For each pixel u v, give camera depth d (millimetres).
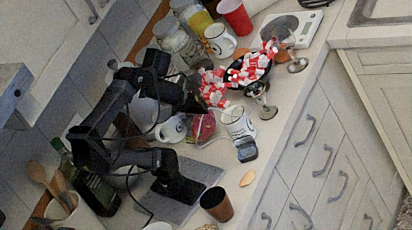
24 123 2259
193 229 2652
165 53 2634
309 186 2985
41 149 2724
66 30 2377
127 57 3065
